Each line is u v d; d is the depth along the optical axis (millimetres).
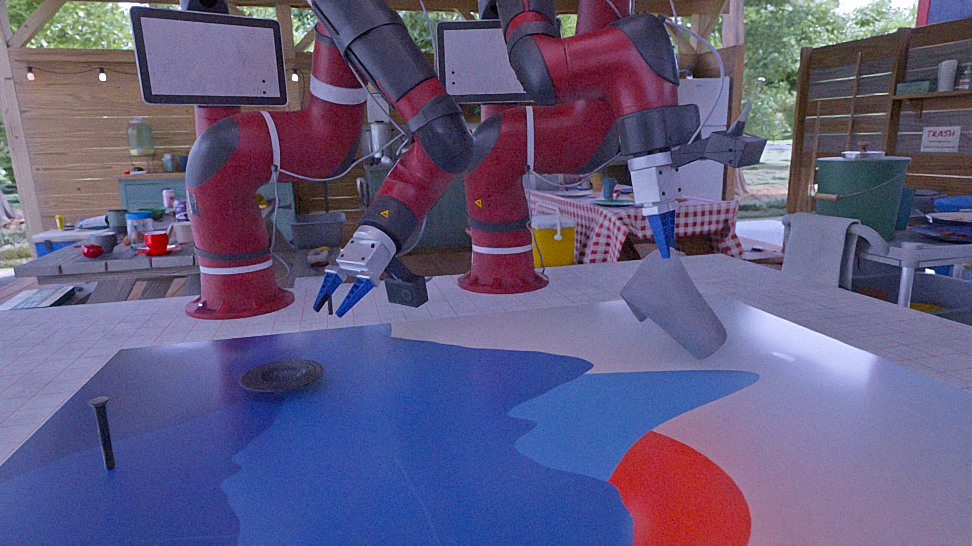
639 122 776
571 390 778
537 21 808
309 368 822
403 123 6235
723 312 1094
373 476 593
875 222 1691
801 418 689
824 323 1020
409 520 523
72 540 512
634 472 588
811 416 693
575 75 777
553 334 997
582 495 552
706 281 1323
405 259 5837
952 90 4032
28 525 535
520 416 710
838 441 637
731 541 487
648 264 835
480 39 1217
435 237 5971
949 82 4012
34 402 791
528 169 1164
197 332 1062
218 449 654
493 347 944
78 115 5519
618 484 568
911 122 4402
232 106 1145
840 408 711
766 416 695
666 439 649
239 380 789
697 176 6357
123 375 872
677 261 821
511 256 1279
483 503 544
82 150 5585
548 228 3191
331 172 1173
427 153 858
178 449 657
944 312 1583
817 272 1691
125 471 616
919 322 1014
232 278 1152
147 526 527
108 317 1170
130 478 603
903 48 4366
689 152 764
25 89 5382
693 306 808
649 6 6576
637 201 810
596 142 1145
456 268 5383
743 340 946
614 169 6910
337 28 835
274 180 1120
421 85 837
